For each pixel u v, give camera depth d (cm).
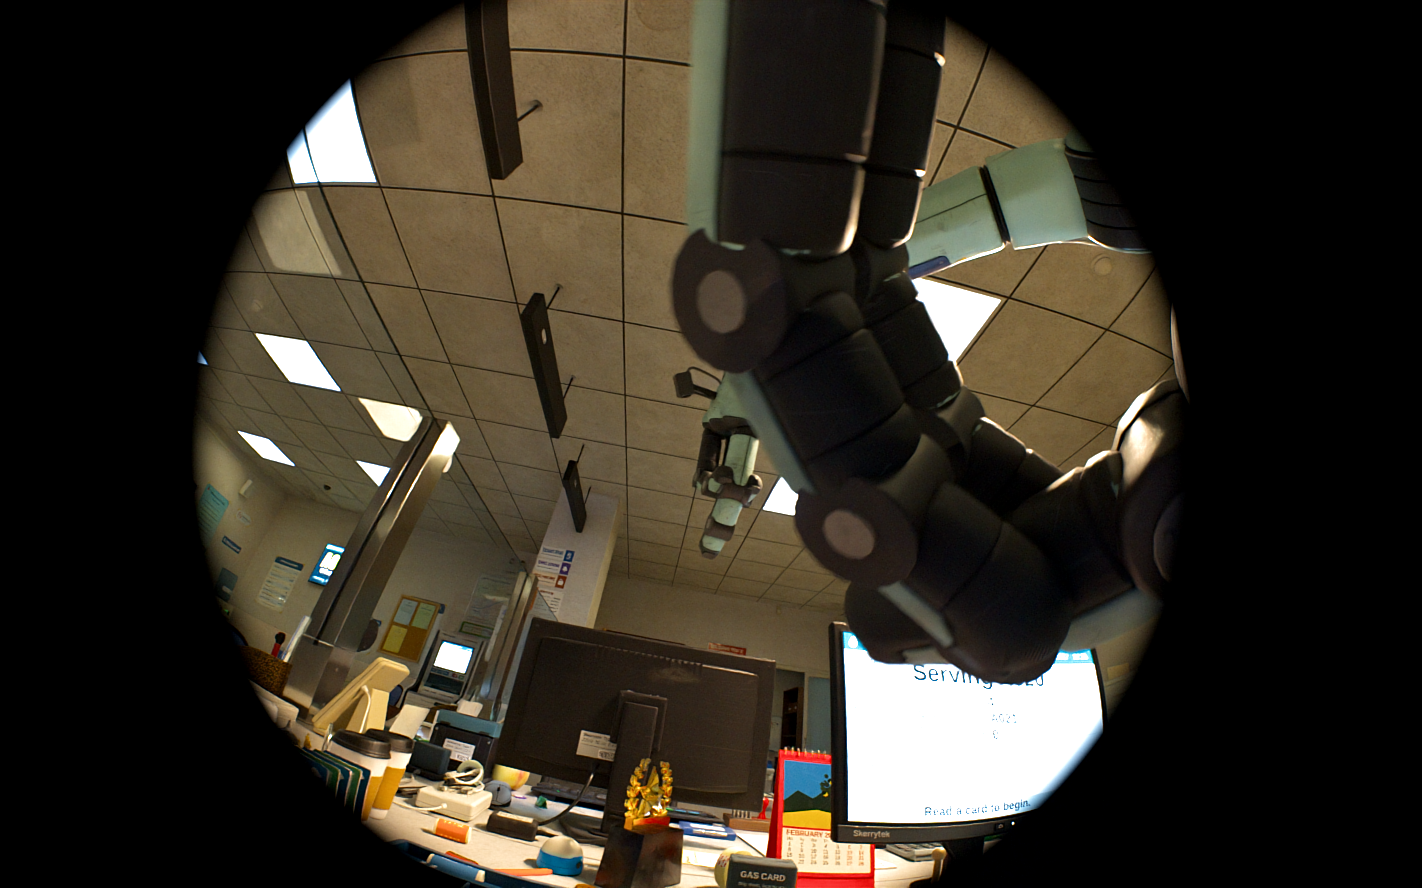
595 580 356.9
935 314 200.5
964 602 5.9
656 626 563.3
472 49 105.1
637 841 44.2
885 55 6.1
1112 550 5.4
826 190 5.4
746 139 5.2
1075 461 266.6
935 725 51.6
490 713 188.0
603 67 138.7
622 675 78.3
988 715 52.1
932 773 47.8
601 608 568.3
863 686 55.2
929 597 6.3
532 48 134.2
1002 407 240.4
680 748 73.1
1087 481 6.0
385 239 207.5
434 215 194.2
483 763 86.5
